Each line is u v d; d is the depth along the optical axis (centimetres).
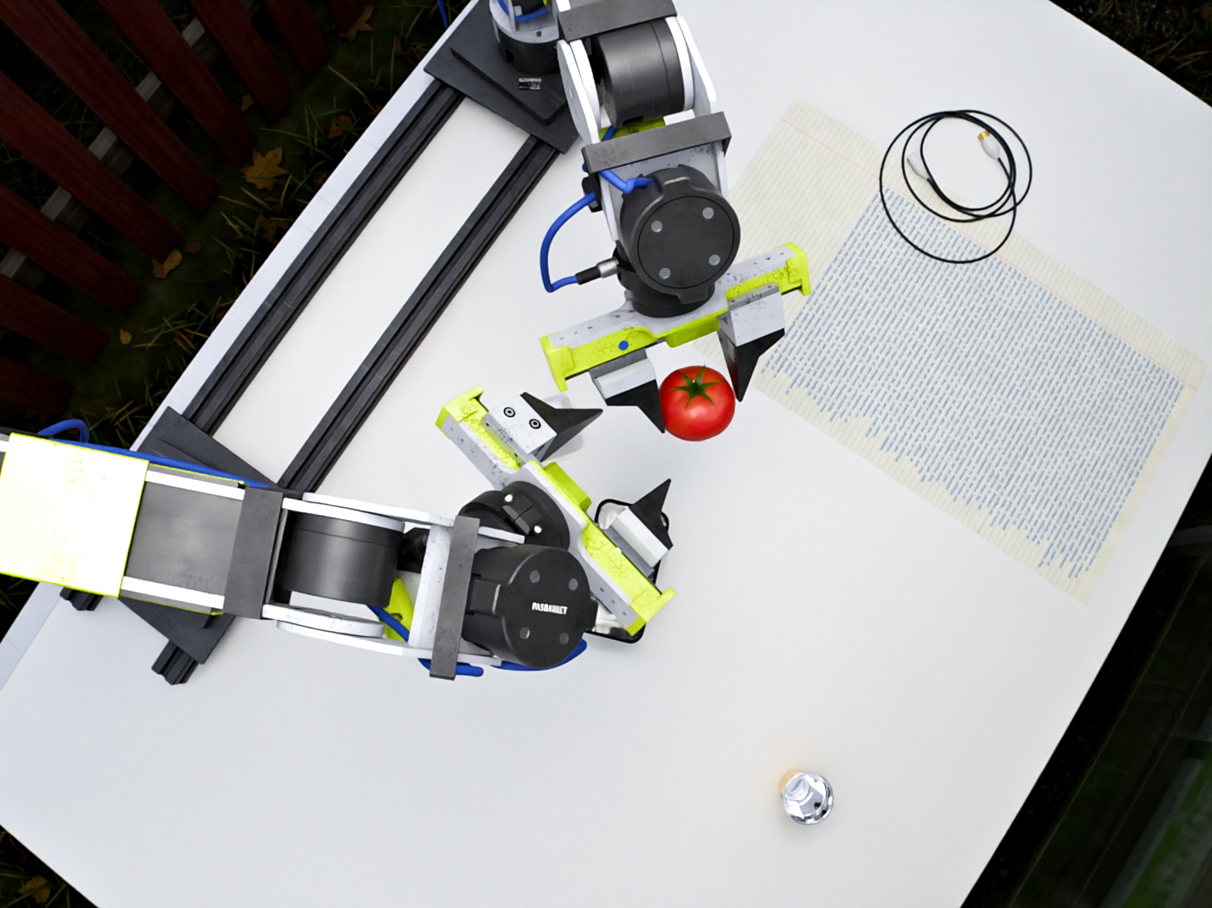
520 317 96.0
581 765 89.0
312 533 45.3
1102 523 92.7
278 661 90.5
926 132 99.0
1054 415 94.4
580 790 88.7
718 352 95.4
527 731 89.5
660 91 49.8
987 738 89.4
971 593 91.6
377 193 95.2
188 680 90.1
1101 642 90.8
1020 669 90.4
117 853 87.4
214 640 87.2
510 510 52.8
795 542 92.4
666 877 87.4
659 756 89.2
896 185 98.3
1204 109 100.3
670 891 87.2
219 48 145.8
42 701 89.7
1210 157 99.3
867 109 99.8
